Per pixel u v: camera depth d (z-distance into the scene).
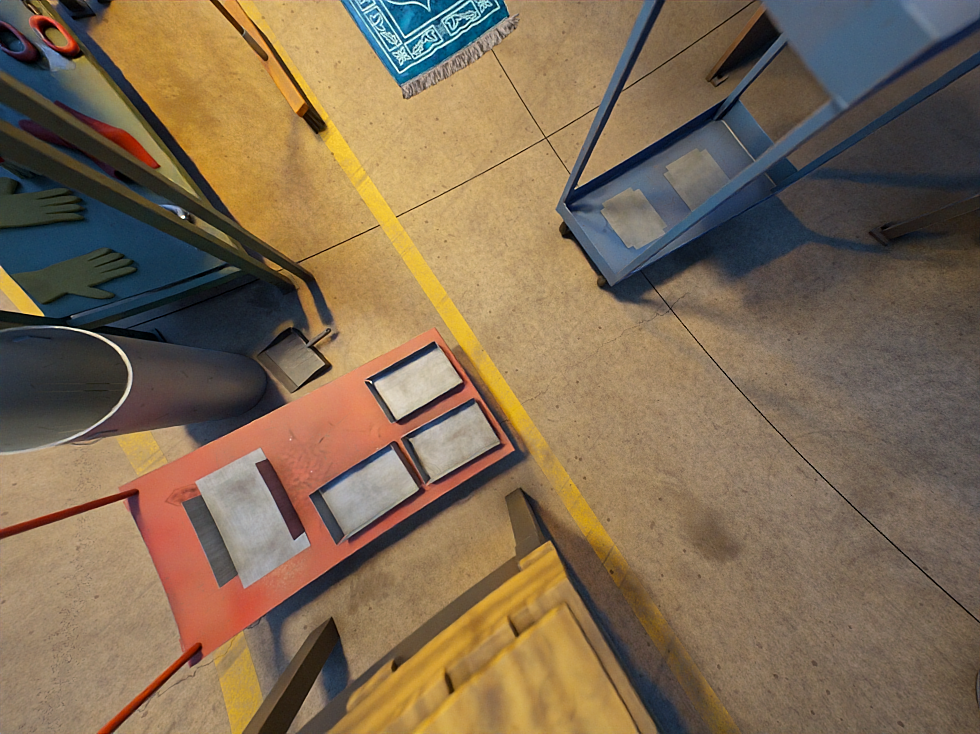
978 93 1.422
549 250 1.310
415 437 0.963
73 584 1.096
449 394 0.988
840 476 1.204
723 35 1.459
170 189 0.749
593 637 0.568
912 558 1.174
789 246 1.334
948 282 1.319
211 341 1.211
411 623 1.089
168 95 1.347
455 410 0.979
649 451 1.194
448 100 1.396
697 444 1.204
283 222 1.292
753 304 1.295
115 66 1.352
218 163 1.317
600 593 1.118
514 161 1.366
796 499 1.187
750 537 1.162
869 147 1.395
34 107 0.597
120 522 1.119
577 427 1.200
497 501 1.150
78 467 1.141
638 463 1.186
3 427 0.830
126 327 1.211
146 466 1.143
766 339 1.274
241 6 1.409
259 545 0.911
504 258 1.299
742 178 0.609
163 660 1.071
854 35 0.464
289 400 1.185
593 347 1.251
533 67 1.428
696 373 1.246
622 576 1.127
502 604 0.626
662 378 1.239
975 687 1.132
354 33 1.419
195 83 1.359
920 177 1.378
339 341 1.225
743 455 1.203
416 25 1.426
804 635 1.128
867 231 1.346
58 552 1.108
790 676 1.111
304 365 1.203
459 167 1.355
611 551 1.137
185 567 0.903
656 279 1.302
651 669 1.096
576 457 1.182
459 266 1.288
